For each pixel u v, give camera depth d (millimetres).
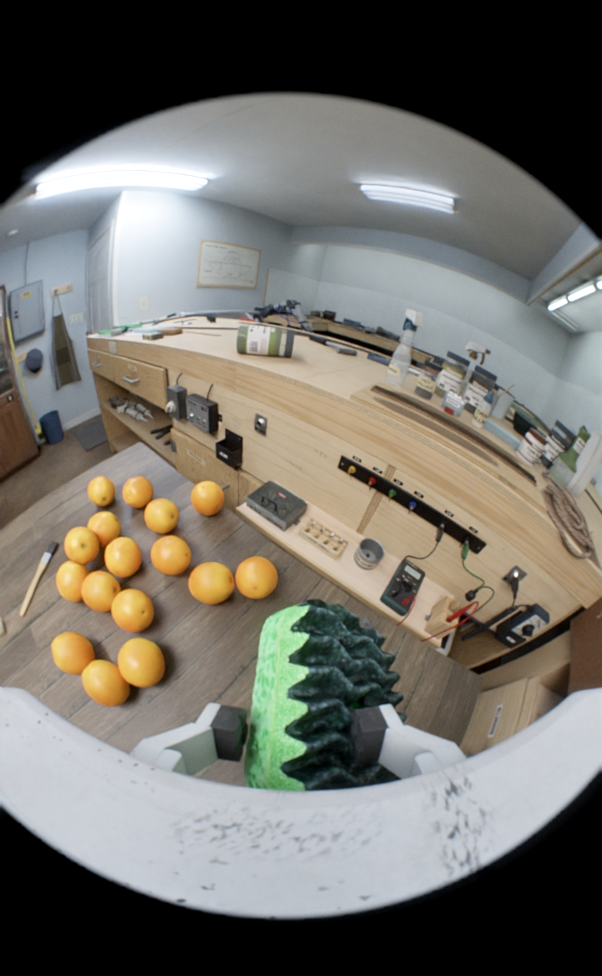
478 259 988
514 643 392
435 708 267
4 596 261
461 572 476
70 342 1536
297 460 629
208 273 1583
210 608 364
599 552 263
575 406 1023
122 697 213
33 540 365
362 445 494
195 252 1337
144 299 1348
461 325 1978
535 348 1486
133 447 626
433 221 780
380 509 546
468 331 1965
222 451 734
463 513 417
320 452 571
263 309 1840
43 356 1428
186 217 999
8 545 334
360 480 533
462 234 761
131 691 246
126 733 199
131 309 1328
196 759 51
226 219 1230
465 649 678
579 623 248
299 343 889
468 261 1068
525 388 1832
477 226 542
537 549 325
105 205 540
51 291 1039
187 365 692
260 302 2262
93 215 608
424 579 542
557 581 304
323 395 487
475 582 460
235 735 59
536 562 334
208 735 58
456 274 1609
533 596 359
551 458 476
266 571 356
